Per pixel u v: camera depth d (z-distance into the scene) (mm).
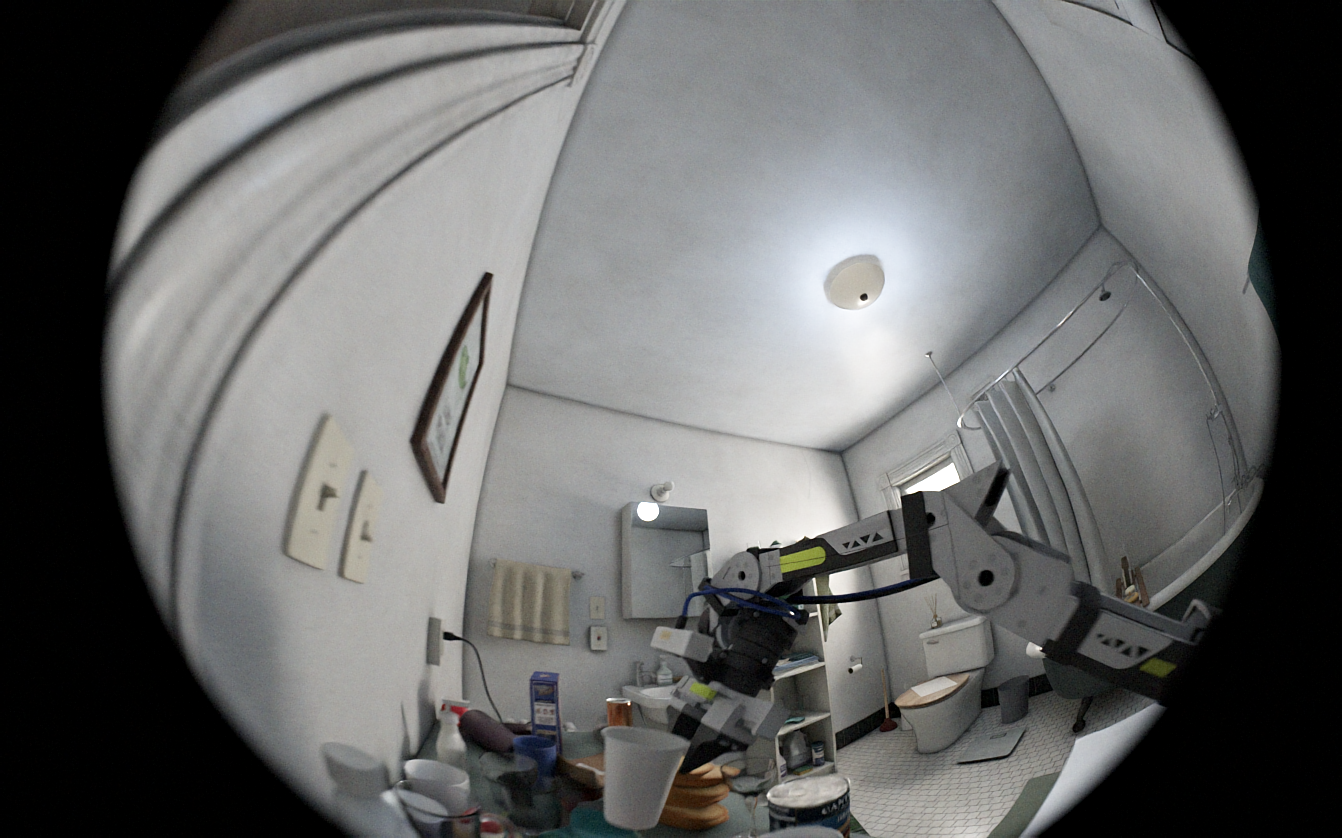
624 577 1618
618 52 831
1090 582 622
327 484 180
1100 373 1192
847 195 1262
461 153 315
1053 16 253
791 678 1573
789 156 1143
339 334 190
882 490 2542
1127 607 65
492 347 1099
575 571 1559
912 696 1117
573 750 449
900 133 1041
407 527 423
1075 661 66
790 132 1072
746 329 1814
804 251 1469
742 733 196
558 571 1449
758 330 1824
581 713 1083
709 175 1197
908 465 2398
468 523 1227
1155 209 498
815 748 1101
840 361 2064
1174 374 668
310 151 82
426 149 209
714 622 343
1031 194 1150
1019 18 469
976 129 968
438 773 154
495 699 958
